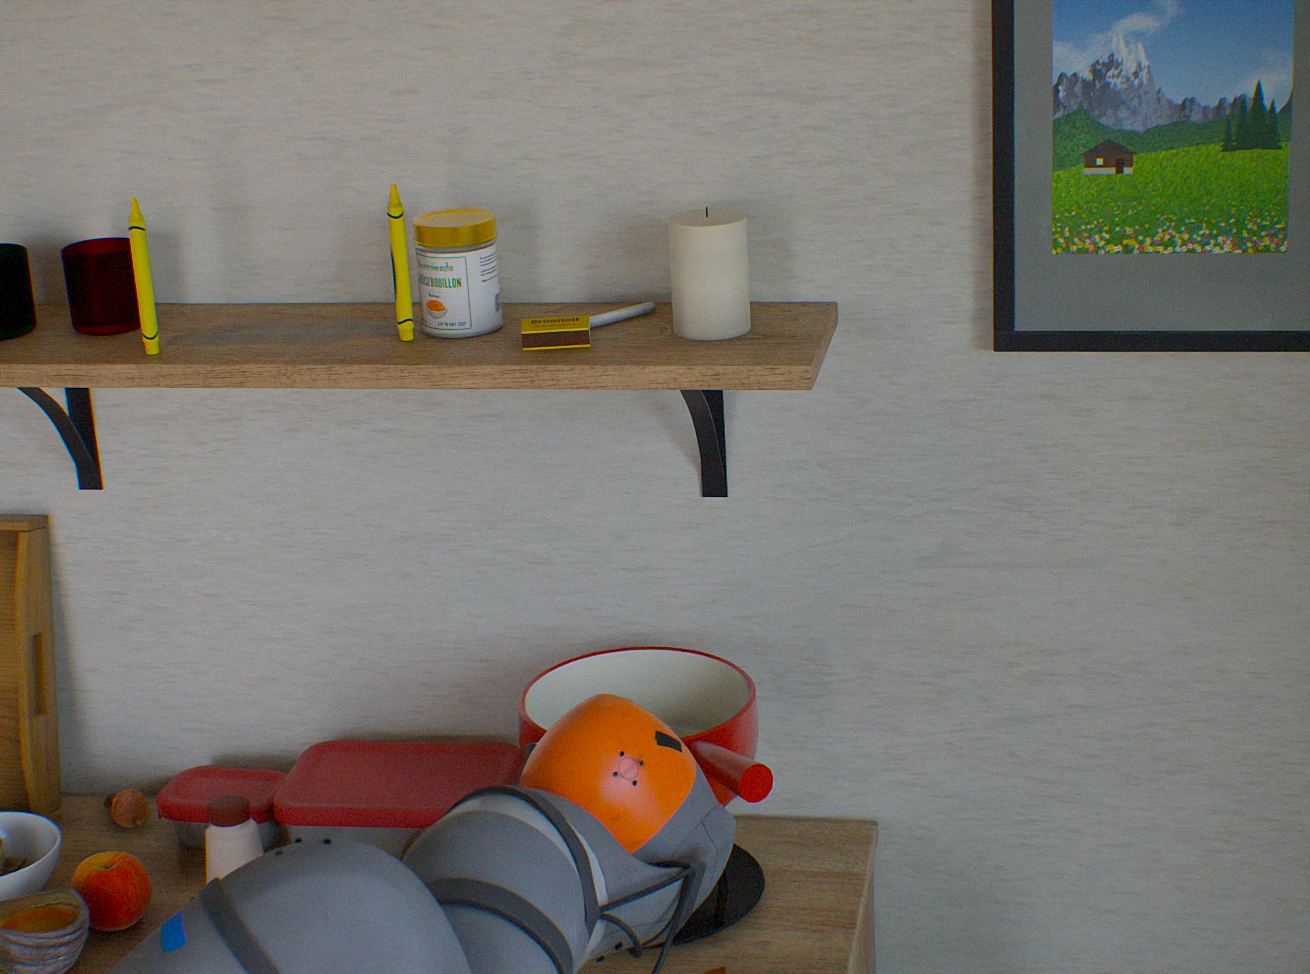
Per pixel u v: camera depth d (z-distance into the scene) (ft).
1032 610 7.199
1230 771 7.269
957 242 6.851
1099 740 7.308
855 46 6.708
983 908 7.575
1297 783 7.245
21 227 7.335
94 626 7.777
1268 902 7.398
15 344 6.962
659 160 6.918
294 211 7.165
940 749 7.410
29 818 7.355
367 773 7.395
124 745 7.914
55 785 7.735
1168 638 7.155
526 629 7.512
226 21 6.997
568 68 6.871
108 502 7.612
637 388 6.467
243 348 6.799
